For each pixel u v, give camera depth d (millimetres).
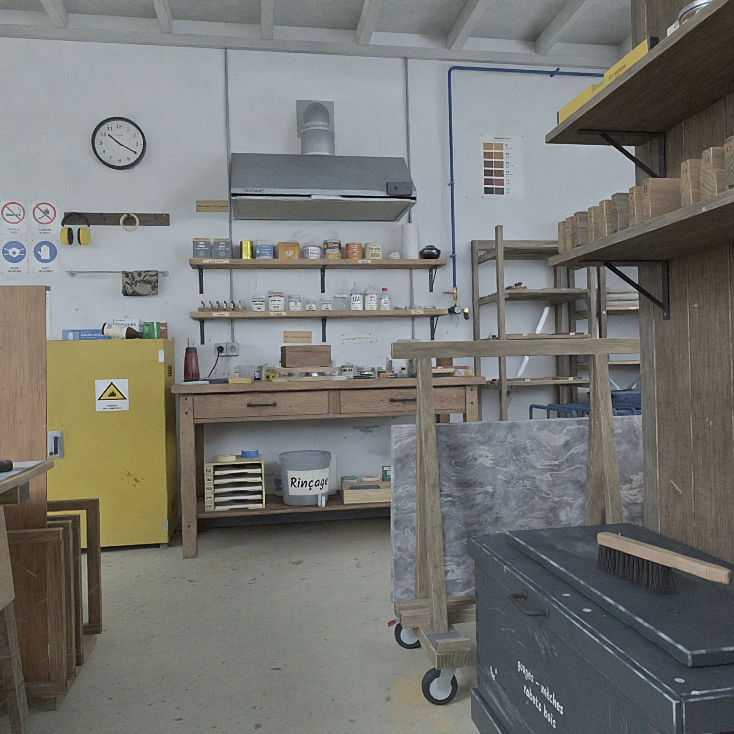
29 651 1900
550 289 3806
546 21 4076
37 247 3807
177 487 3900
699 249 1525
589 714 1104
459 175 4229
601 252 1533
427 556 1958
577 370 4352
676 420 1661
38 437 1941
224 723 1761
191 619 2501
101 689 1967
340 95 4107
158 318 3917
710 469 1540
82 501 2274
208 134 3973
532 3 3867
